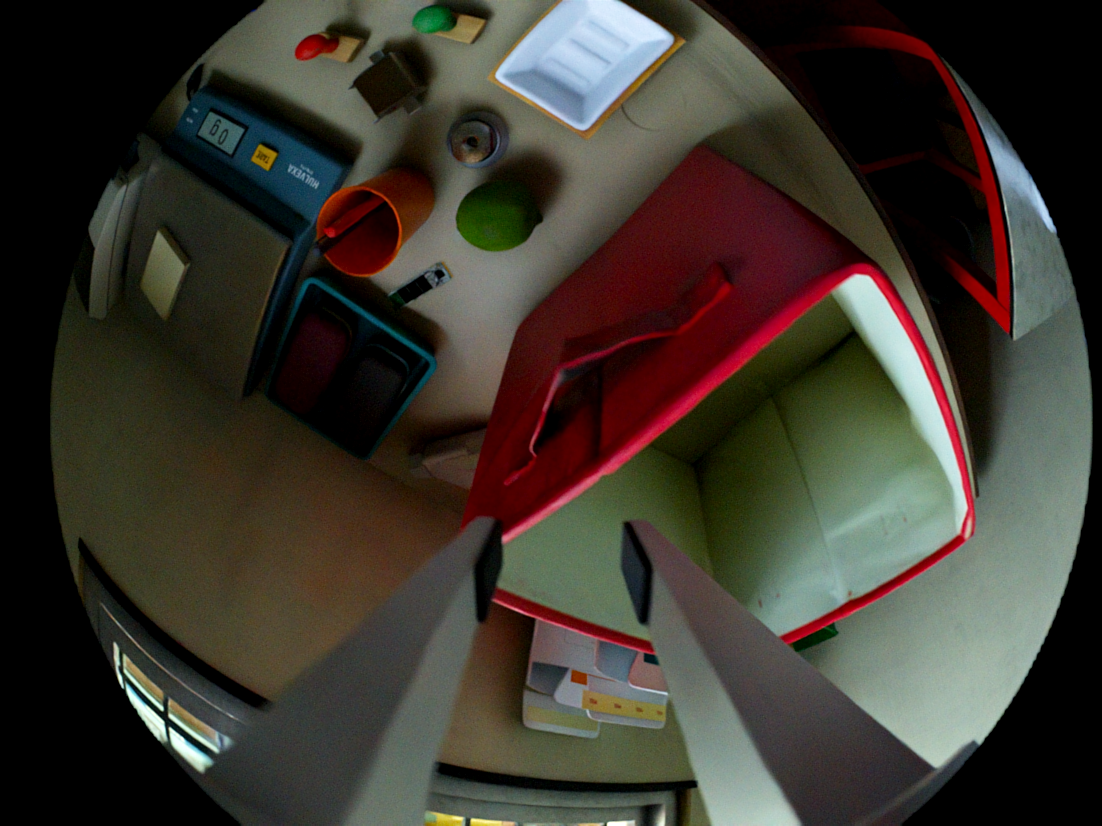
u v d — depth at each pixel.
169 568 0.331
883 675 0.649
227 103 0.238
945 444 0.203
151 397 0.403
